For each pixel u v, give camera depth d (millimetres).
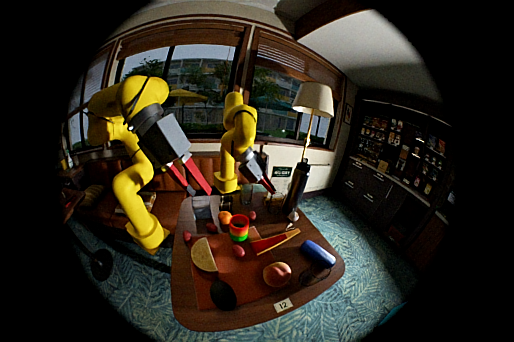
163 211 737
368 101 1226
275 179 577
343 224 1383
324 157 1707
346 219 1481
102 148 554
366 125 1398
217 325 103
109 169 600
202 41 590
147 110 125
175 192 990
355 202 1616
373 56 426
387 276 399
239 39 684
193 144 1035
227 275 261
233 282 242
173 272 215
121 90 76
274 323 345
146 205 679
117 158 656
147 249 239
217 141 1078
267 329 295
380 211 1123
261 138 1348
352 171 1709
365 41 307
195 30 499
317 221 1461
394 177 1022
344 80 1202
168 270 596
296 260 330
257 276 271
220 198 569
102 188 541
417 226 423
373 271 568
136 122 118
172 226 657
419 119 484
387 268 497
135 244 644
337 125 1560
